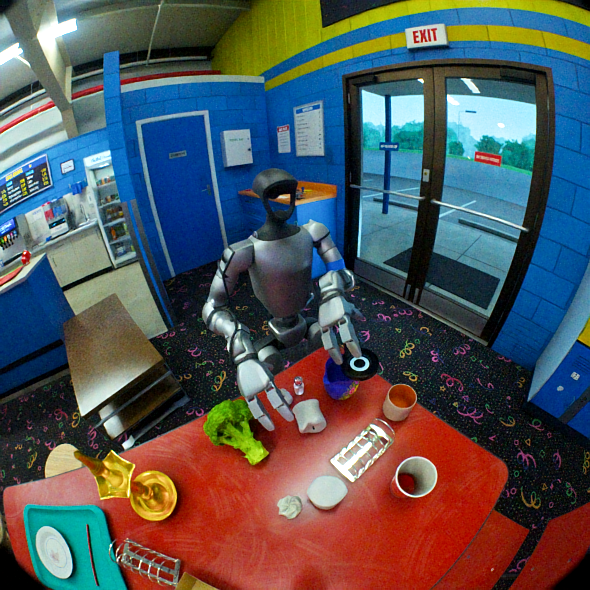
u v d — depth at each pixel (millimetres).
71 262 2720
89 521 219
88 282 2984
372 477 418
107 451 938
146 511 300
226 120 2498
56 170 2354
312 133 2286
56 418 1012
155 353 1175
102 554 150
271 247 671
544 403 825
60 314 1473
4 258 2033
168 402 1342
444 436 471
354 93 1715
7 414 796
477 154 1195
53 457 493
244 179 3012
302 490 407
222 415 453
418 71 1188
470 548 274
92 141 2604
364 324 1960
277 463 470
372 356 568
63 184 2547
